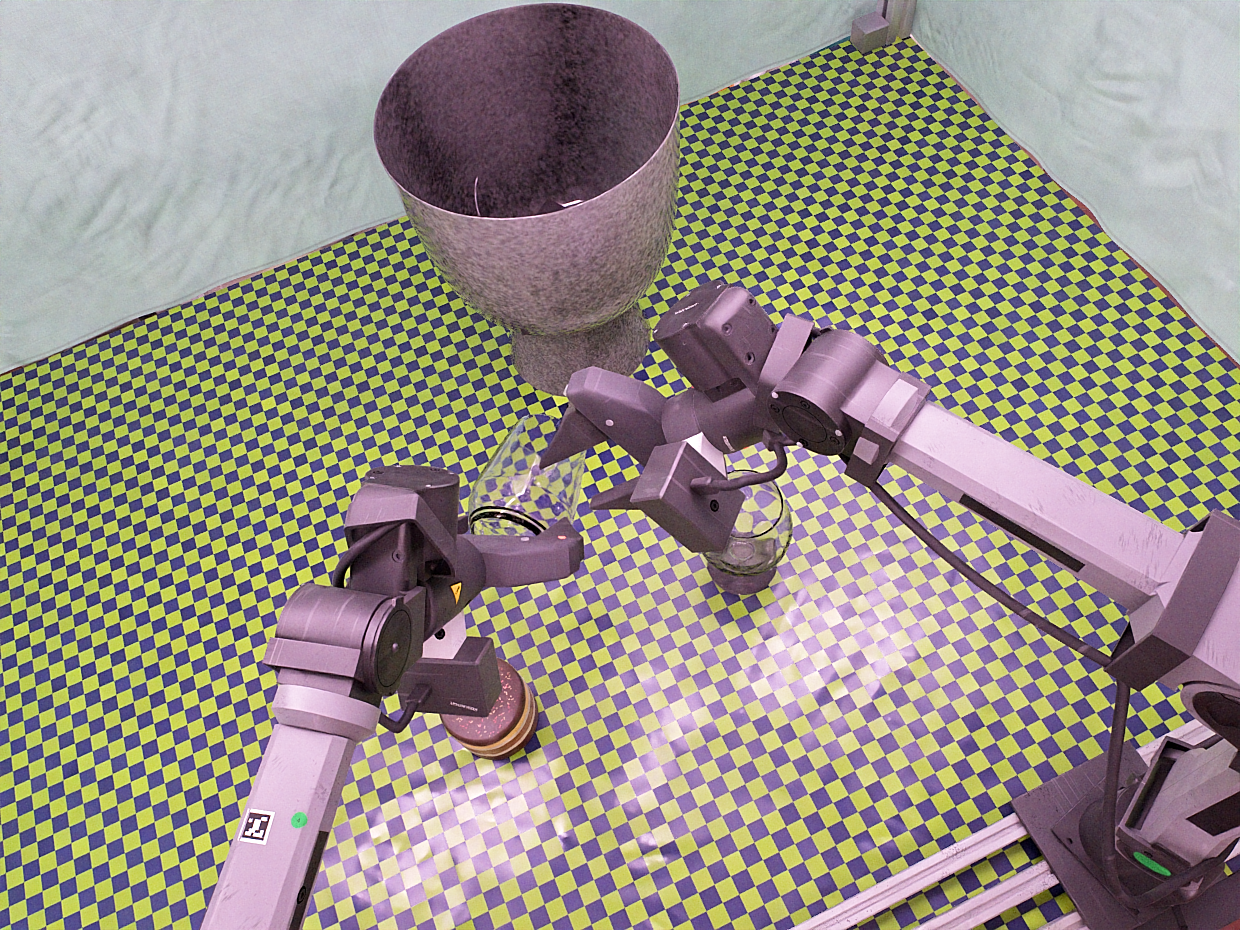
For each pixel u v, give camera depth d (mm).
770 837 866
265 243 1243
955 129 1272
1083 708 892
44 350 1231
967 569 540
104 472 1141
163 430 1163
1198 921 802
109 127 1037
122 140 1055
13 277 1131
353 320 1217
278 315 1235
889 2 1315
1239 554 478
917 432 532
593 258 848
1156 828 657
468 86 971
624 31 907
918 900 828
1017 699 903
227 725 971
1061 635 516
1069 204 1189
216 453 1138
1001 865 835
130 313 1249
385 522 522
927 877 818
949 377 1084
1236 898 807
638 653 963
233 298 1257
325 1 1019
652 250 905
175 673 1005
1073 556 497
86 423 1180
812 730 908
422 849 892
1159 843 658
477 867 879
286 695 483
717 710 927
